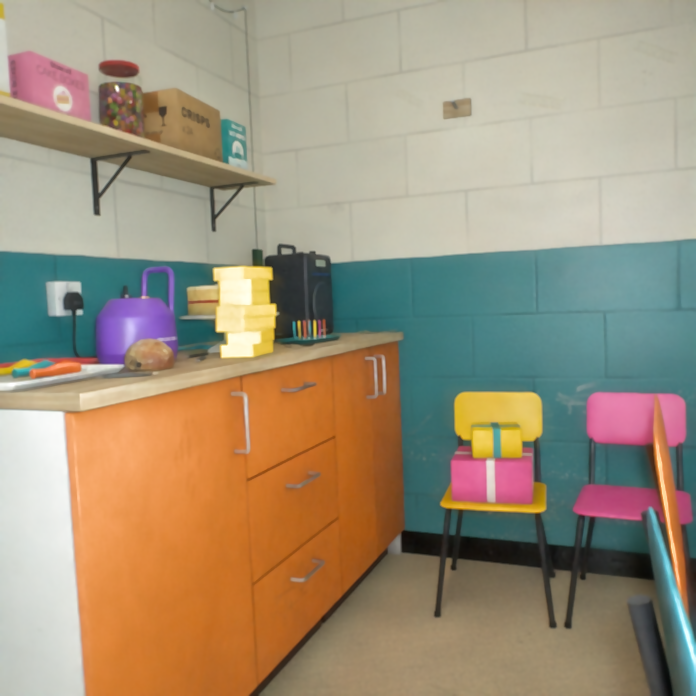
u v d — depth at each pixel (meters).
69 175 1.768
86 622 1.073
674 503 0.792
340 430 2.019
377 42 2.487
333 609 2.124
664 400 2.137
